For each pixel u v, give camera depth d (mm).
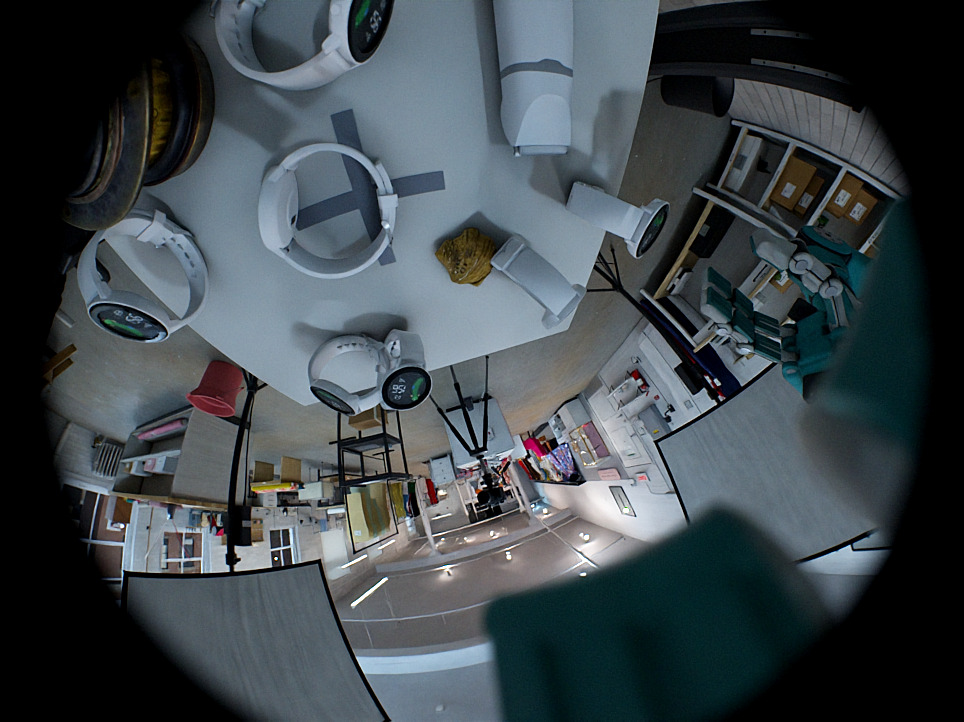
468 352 254
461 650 1233
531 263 112
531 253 112
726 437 389
